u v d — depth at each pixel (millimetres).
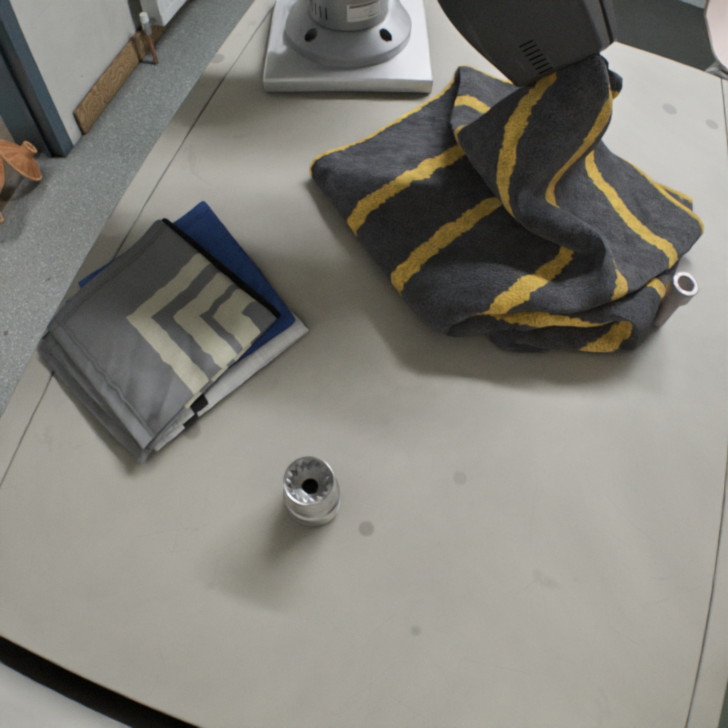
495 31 327
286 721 305
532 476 360
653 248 392
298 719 305
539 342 381
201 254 399
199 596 331
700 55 2052
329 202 442
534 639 322
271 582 335
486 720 305
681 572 335
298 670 316
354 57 474
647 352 394
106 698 361
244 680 313
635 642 320
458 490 357
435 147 449
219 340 374
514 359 391
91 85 1795
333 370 388
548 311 364
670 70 516
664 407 378
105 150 1809
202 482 358
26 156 1680
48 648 316
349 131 471
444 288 379
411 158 440
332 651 320
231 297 385
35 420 373
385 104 484
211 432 371
